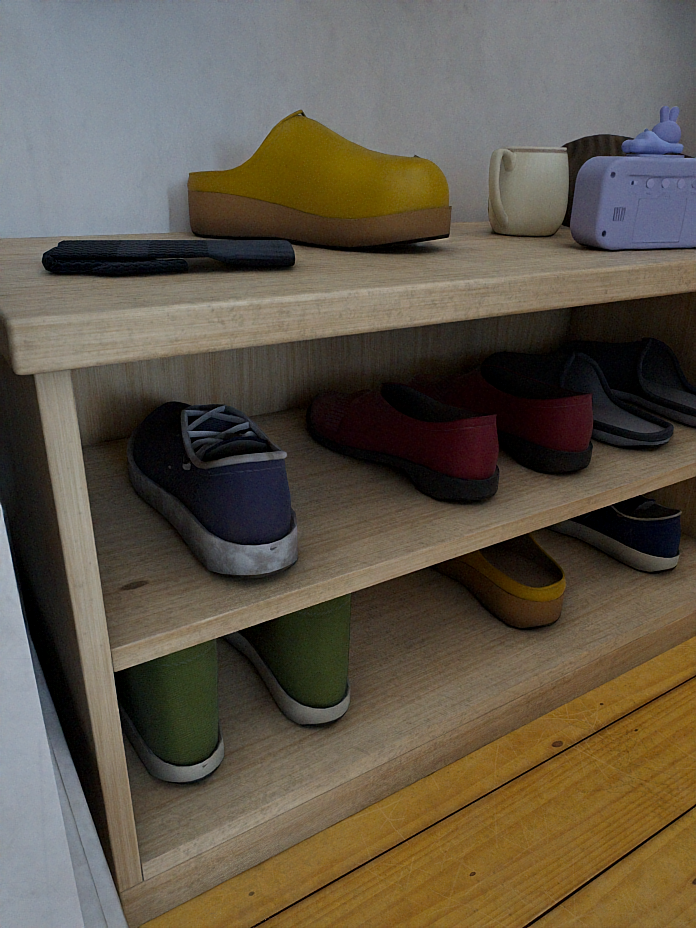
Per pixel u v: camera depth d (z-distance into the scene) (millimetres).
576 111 979
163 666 521
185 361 769
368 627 769
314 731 628
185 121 714
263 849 572
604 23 952
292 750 607
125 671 557
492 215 751
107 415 744
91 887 359
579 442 676
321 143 601
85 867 369
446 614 793
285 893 555
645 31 995
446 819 620
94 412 736
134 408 757
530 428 694
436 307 461
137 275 457
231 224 654
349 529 584
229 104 731
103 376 728
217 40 703
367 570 531
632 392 894
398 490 655
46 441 368
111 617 467
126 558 536
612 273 540
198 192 657
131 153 697
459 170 910
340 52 774
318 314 416
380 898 553
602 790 652
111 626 458
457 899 553
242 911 541
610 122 1020
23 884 271
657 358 933
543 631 768
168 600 486
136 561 532
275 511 490
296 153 608
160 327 368
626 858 588
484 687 685
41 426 366
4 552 222
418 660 720
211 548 503
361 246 587
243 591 498
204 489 500
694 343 910
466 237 725
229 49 712
